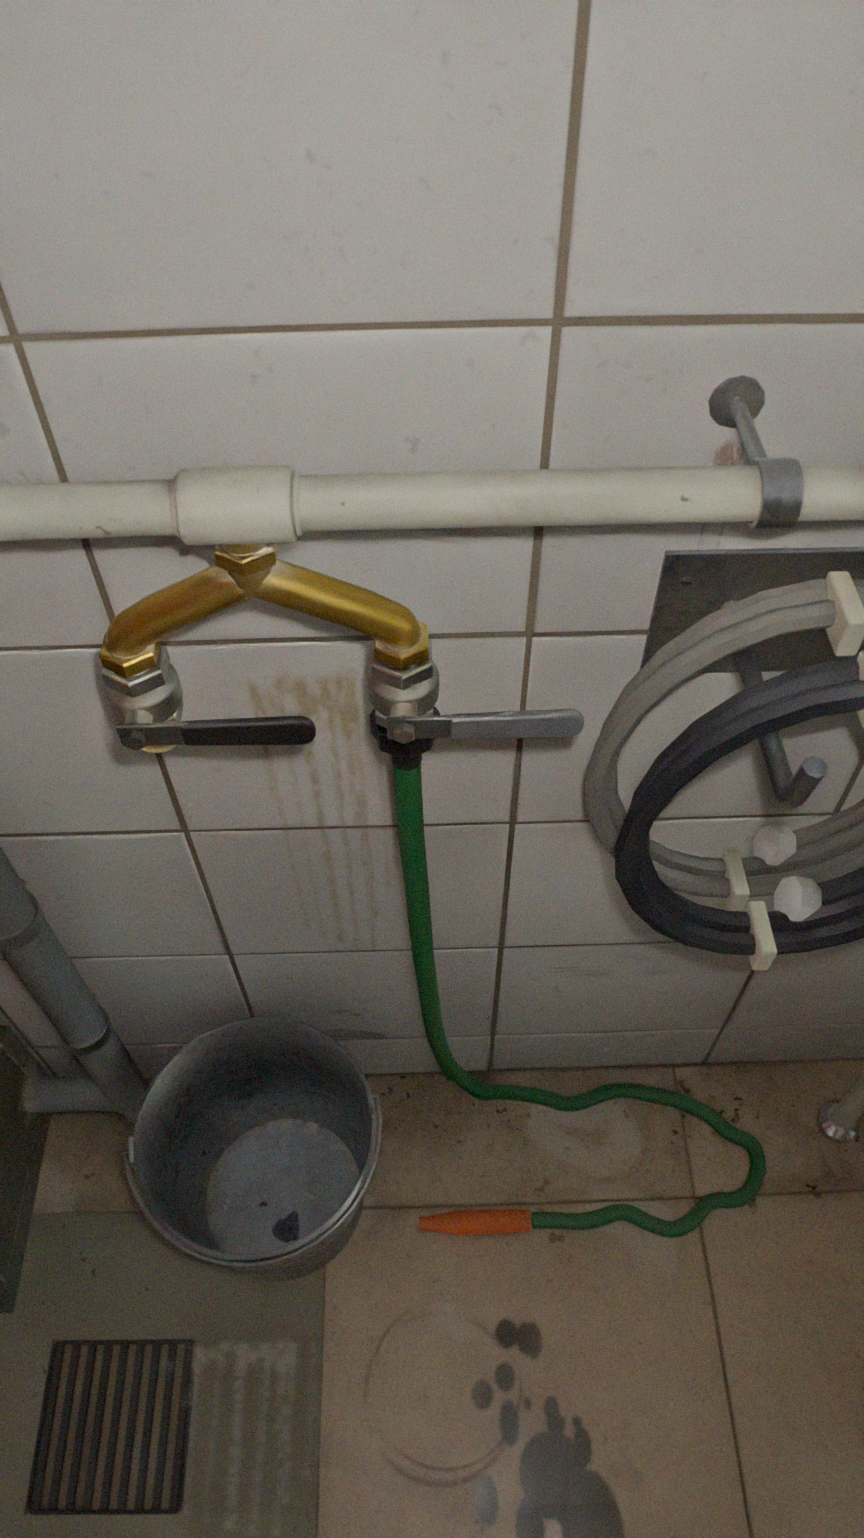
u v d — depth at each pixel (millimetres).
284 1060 1056
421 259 444
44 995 861
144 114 395
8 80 383
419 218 430
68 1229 1084
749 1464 944
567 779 745
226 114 396
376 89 391
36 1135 1114
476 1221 1063
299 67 384
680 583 590
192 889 854
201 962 959
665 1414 972
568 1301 1036
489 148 409
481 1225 1062
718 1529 913
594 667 652
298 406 500
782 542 574
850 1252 1060
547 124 402
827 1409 971
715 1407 975
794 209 430
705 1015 1080
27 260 438
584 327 472
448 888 863
